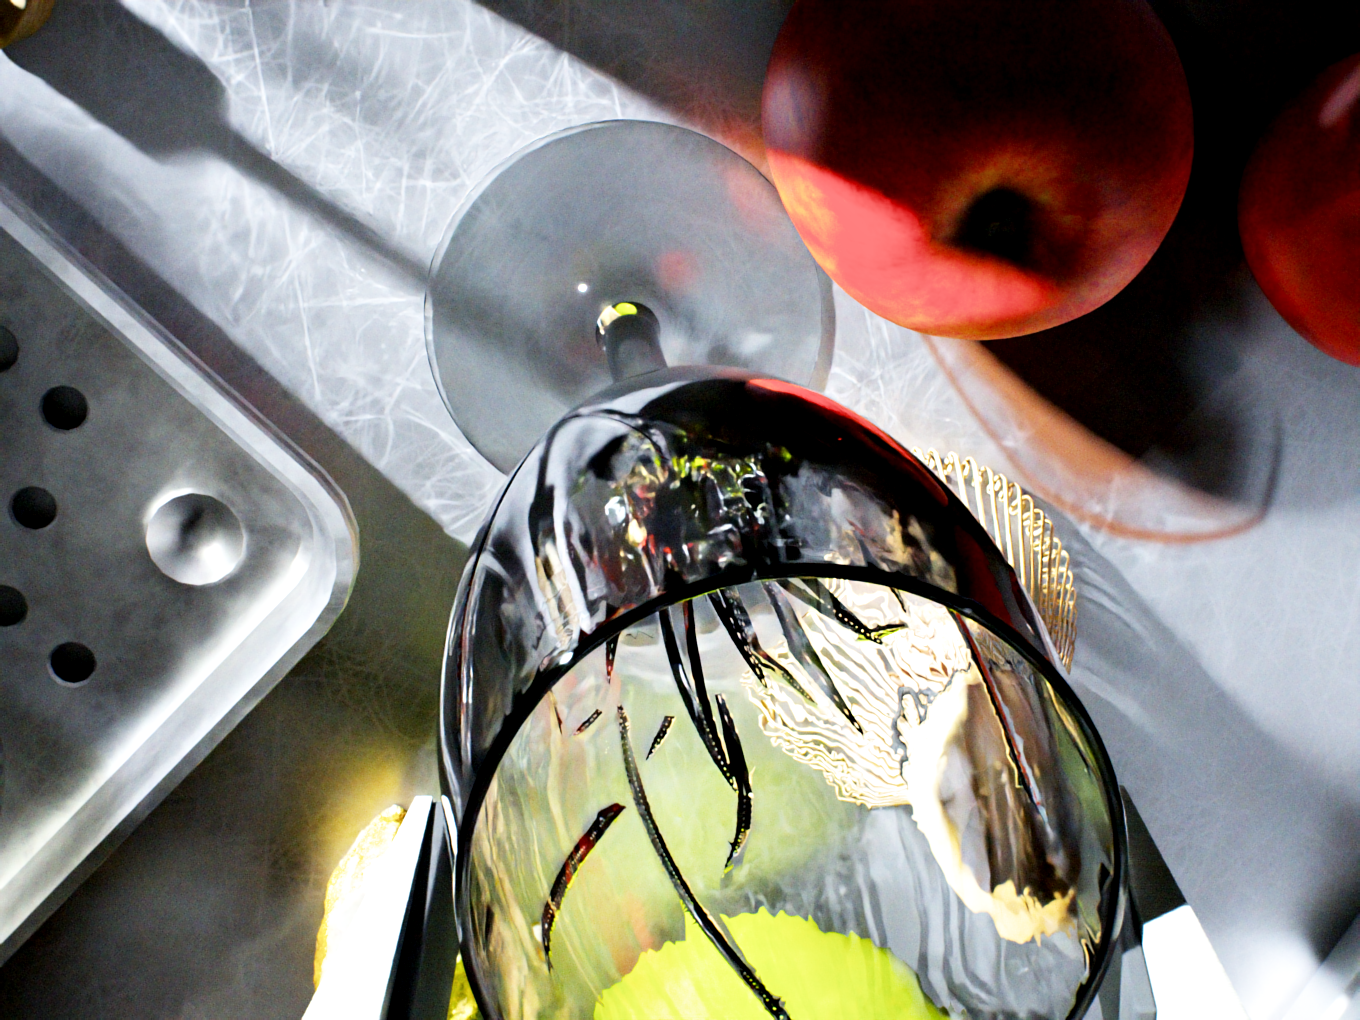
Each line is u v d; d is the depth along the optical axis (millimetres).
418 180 425
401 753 456
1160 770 471
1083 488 453
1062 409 447
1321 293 403
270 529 434
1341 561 462
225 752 453
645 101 425
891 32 366
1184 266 442
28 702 439
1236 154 437
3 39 388
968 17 363
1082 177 368
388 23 417
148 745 438
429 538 444
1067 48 364
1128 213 374
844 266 384
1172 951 198
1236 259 442
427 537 444
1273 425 453
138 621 436
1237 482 455
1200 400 449
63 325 420
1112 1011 208
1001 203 375
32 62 414
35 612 434
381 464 439
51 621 435
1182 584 460
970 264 378
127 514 430
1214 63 432
